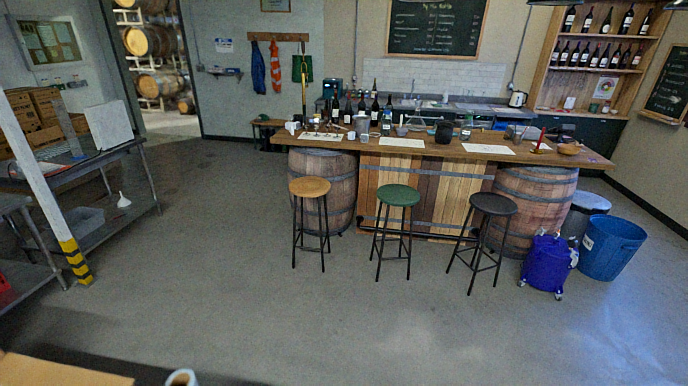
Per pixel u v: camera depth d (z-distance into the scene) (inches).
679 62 128.92
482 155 89.08
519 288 94.98
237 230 119.04
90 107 92.37
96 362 70.48
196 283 93.67
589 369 71.80
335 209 108.95
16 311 82.31
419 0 91.00
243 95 196.46
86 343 74.67
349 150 103.91
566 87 164.39
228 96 198.38
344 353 74.40
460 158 97.62
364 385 67.67
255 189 150.01
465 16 157.00
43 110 146.85
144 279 94.52
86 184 150.45
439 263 104.67
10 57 148.89
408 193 87.84
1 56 145.27
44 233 101.13
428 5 157.39
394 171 103.35
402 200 83.97
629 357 74.66
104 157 96.24
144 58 255.63
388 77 177.09
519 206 96.65
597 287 95.95
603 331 81.35
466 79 170.94
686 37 127.13
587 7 146.94
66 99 177.92
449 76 171.64
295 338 77.74
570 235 111.72
